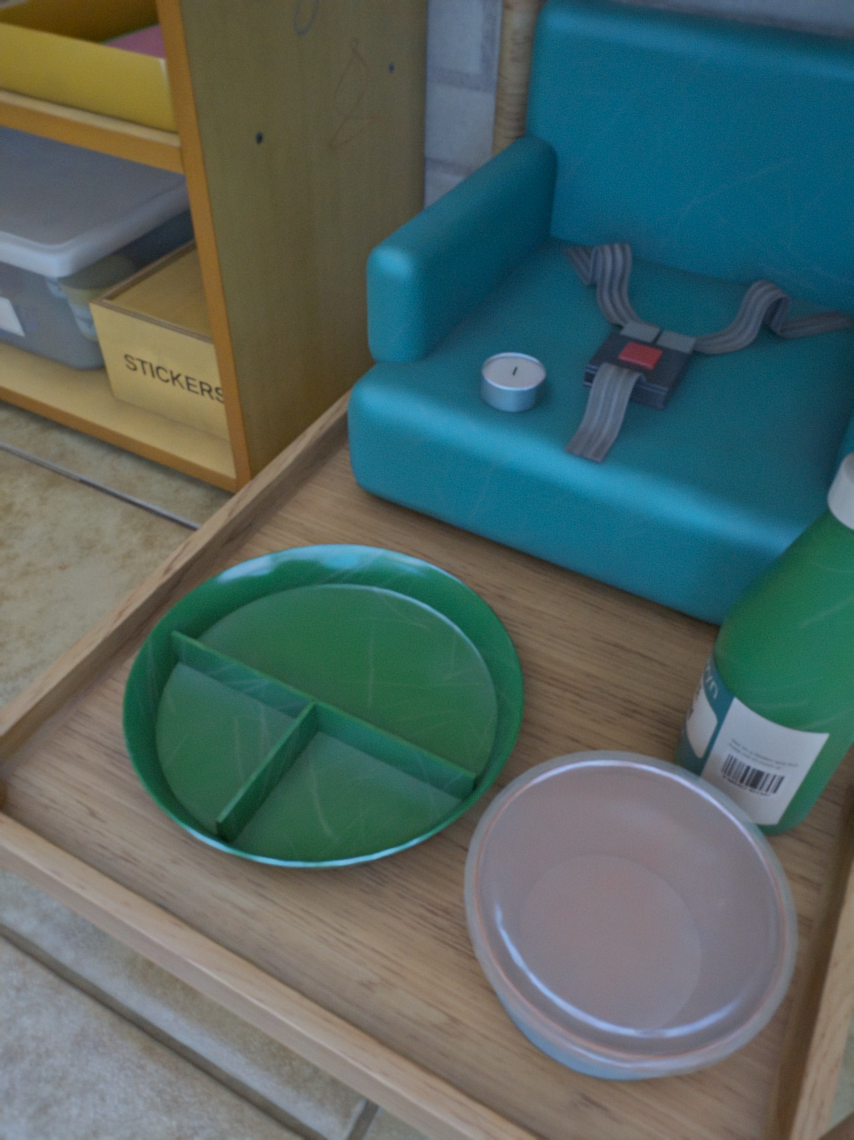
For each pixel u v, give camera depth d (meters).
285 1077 0.482
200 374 0.772
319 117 0.669
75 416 0.835
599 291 0.624
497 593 0.562
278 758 0.454
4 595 0.723
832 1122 0.474
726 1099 0.366
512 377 0.536
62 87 0.614
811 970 0.402
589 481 0.508
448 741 0.481
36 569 0.744
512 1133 0.337
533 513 0.538
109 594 0.726
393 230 0.826
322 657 0.519
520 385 0.529
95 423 0.828
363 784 0.462
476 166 0.814
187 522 0.789
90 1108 0.470
